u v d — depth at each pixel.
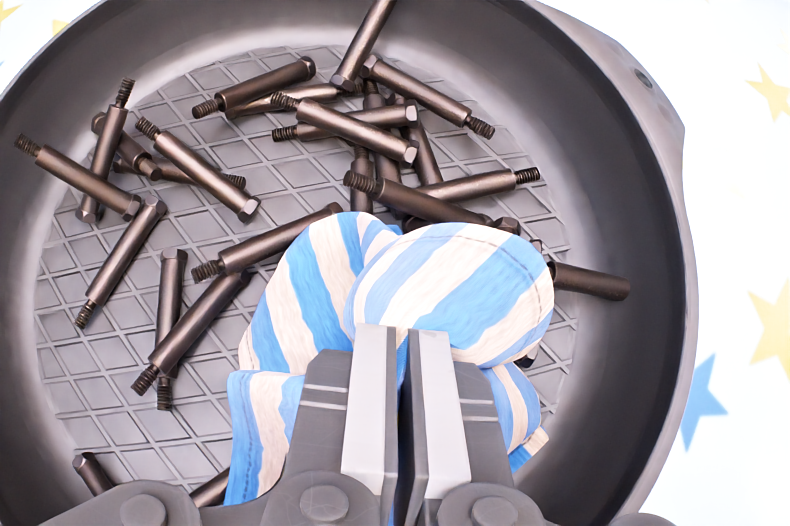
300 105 0.209
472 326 0.096
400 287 0.107
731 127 0.266
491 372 0.140
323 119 0.211
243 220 0.212
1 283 0.187
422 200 0.198
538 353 0.208
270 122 0.236
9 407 0.167
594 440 0.178
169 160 0.204
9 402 0.169
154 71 0.238
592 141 0.214
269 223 0.219
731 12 0.309
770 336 0.222
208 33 0.241
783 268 0.236
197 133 0.232
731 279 0.231
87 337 0.196
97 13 0.195
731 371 0.214
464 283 0.103
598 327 0.208
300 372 0.174
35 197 0.208
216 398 0.193
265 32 0.250
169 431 0.187
